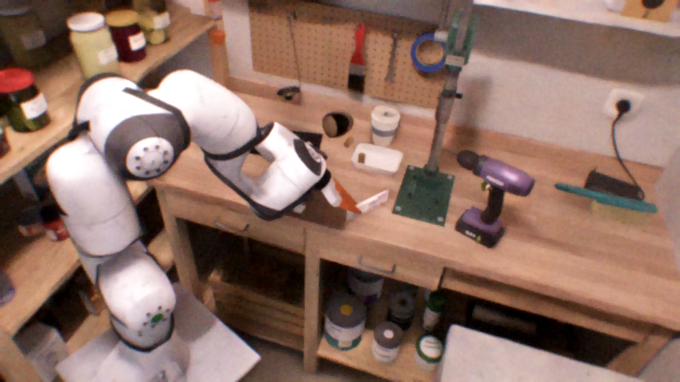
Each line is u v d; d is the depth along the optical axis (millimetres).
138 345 988
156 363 1037
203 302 1893
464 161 1184
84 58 1178
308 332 1711
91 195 724
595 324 1257
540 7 1129
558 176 1517
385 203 1376
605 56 1340
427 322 1833
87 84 748
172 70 1845
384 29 1469
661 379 1212
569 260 1251
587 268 1234
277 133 1050
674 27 1073
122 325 911
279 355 1948
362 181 1443
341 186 1293
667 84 1336
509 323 1824
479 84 1503
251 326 1856
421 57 1489
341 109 1695
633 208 1342
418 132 1658
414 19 1438
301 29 1554
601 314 1229
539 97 1471
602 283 1200
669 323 1138
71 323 1484
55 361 1331
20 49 1231
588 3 1160
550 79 1426
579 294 1170
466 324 1843
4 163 973
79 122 745
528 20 1343
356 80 1556
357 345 1815
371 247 1306
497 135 1572
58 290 1506
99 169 720
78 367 1119
